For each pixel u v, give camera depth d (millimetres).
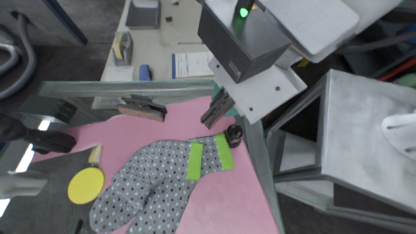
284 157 990
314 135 1322
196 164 275
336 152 487
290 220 1052
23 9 1424
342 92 589
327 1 132
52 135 263
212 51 142
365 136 512
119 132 317
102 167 286
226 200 265
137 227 240
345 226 1047
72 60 1659
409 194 442
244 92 248
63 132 315
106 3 2117
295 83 209
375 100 574
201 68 631
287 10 151
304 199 986
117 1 2144
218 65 266
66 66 1621
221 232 246
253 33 119
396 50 1507
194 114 337
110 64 647
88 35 1834
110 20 1964
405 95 585
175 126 324
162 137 313
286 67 216
